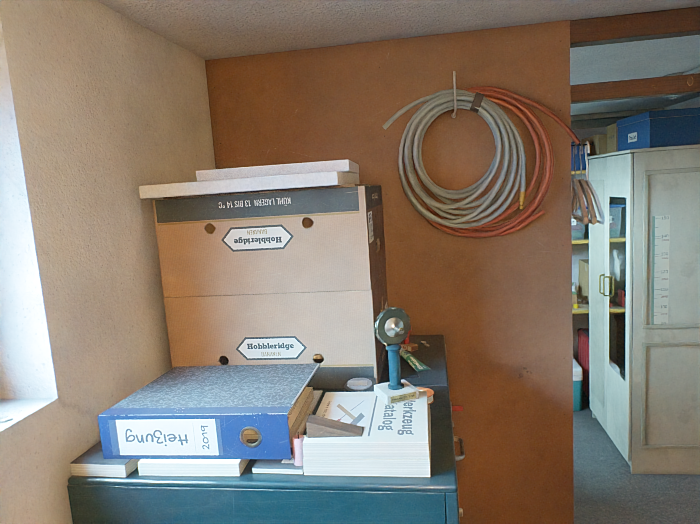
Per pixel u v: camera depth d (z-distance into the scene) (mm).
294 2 1156
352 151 1554
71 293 957
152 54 1279
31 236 871
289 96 1557
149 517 878
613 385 3417
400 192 1551
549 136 1469
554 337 1548
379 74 1511
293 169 1146
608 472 3251
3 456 792
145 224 1214
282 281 1190
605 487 3098
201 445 874
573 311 3963
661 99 3231
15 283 889
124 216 1132
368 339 1180
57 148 937
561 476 1607
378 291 1297
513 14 1347
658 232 2993
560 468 1604
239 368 1125
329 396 1021
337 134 1553
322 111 1549
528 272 1532
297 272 1182
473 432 1627
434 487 797
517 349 1569
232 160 1611
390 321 965
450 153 1514
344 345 1190
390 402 961
